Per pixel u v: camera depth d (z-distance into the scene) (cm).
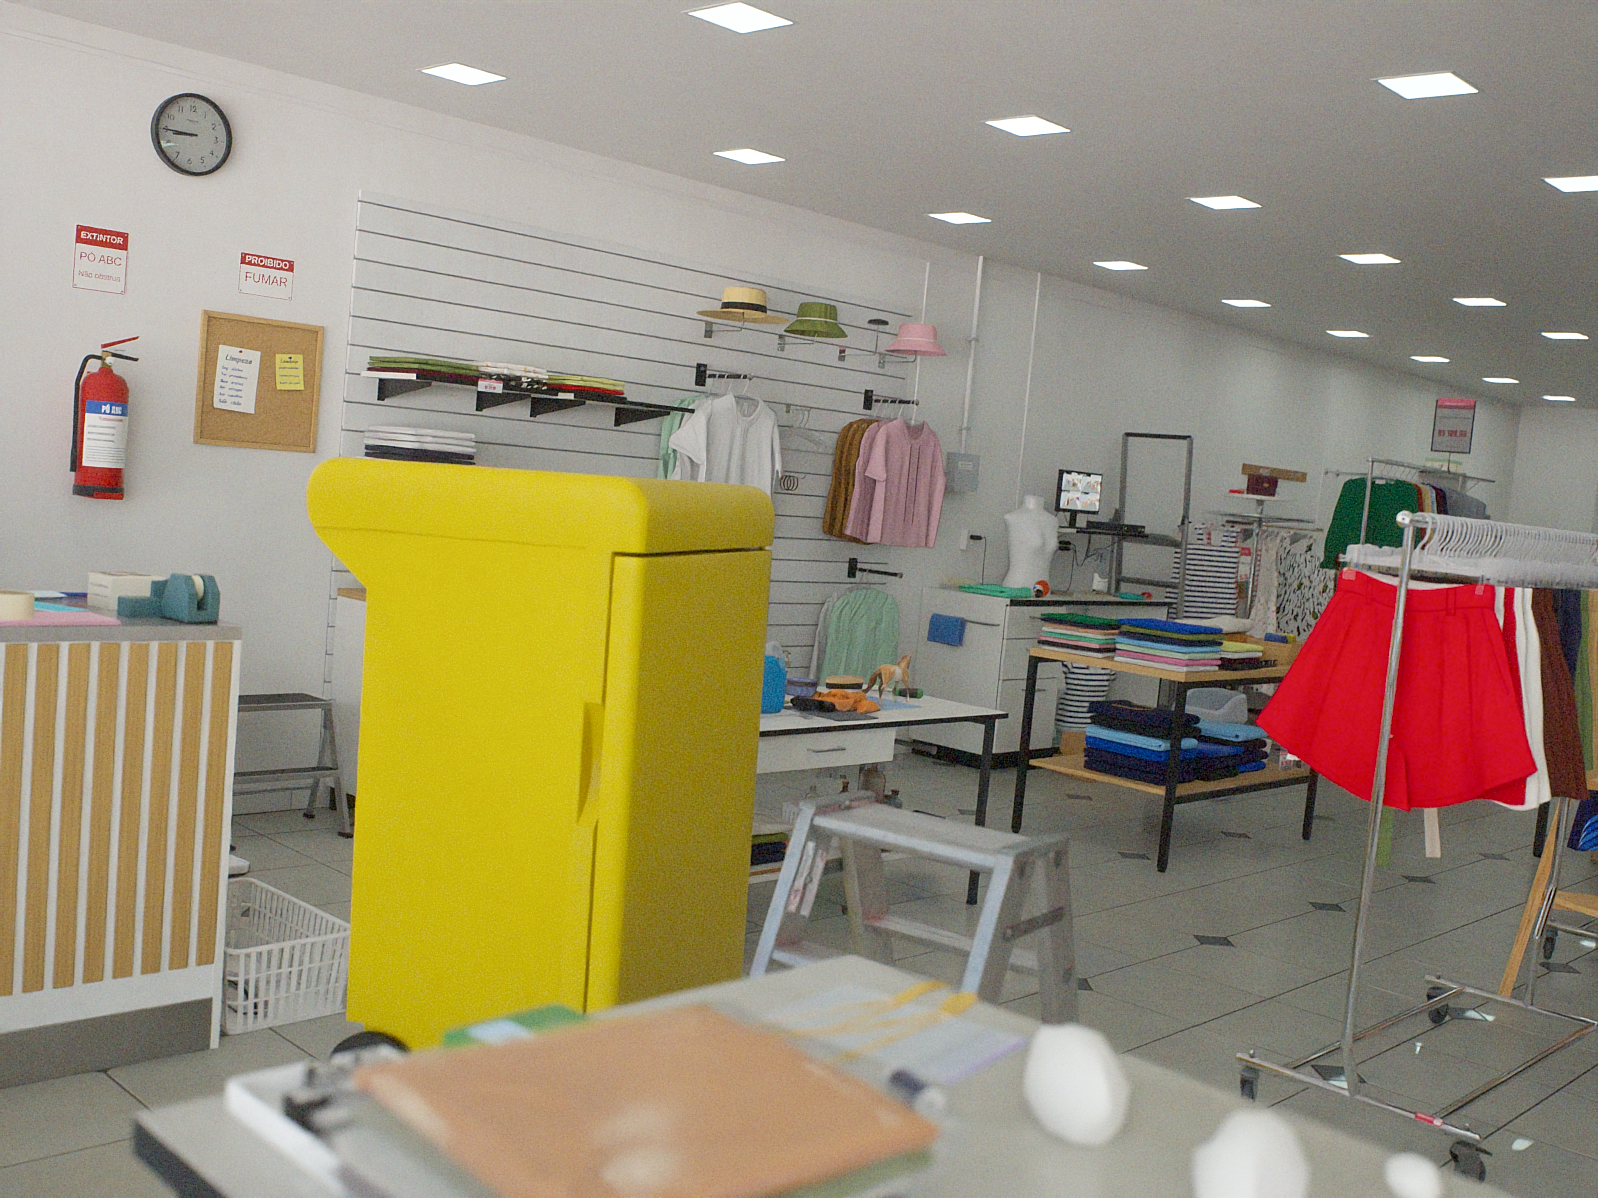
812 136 553.3
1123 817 685.1
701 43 444.6
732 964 355.4
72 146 478.4
